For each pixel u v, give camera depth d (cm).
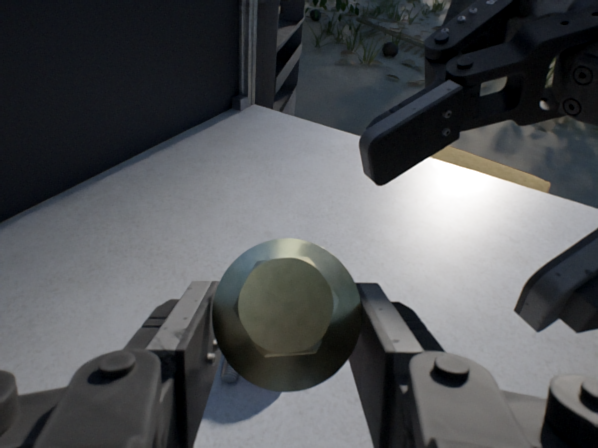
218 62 82.9
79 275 47.8
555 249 60.0
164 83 71.6
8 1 45.5
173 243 53.8
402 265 54.2
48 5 49.4
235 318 8.3
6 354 38.9
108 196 61.1
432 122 12.7
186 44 72.9
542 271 8.2
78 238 53.0
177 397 6.6
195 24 73.0
